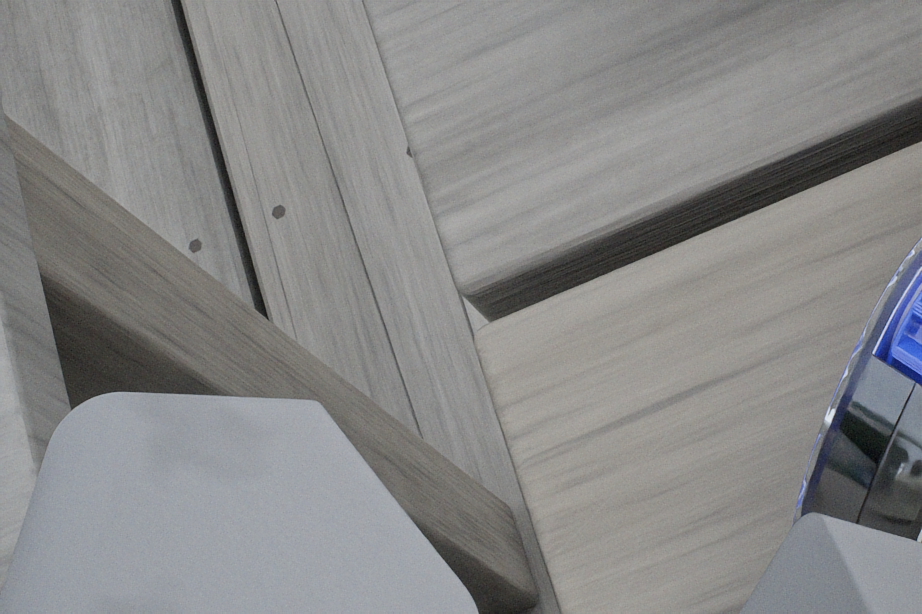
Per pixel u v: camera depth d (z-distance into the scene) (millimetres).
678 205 457
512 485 1156
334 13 1288
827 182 446
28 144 674
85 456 122
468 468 1167
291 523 120
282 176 1263
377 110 1257
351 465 129
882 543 147
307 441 131
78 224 689
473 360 1186
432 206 473
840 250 439
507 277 464
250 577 114
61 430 128
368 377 1203
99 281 687
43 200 667
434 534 976
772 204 449
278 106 1279
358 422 923
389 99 1257
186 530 116
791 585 149
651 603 428
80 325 683
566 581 435
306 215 1249
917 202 437
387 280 1219
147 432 126
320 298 1229
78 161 1314
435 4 488
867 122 448
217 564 114
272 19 1301
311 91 1275
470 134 474
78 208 695
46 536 114
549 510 441
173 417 129
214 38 1310
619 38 470
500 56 478
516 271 463
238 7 1312
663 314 447
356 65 1271
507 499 1154
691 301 445
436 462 1030
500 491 1157
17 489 529
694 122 458
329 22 1287
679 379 441
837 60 452
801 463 427
